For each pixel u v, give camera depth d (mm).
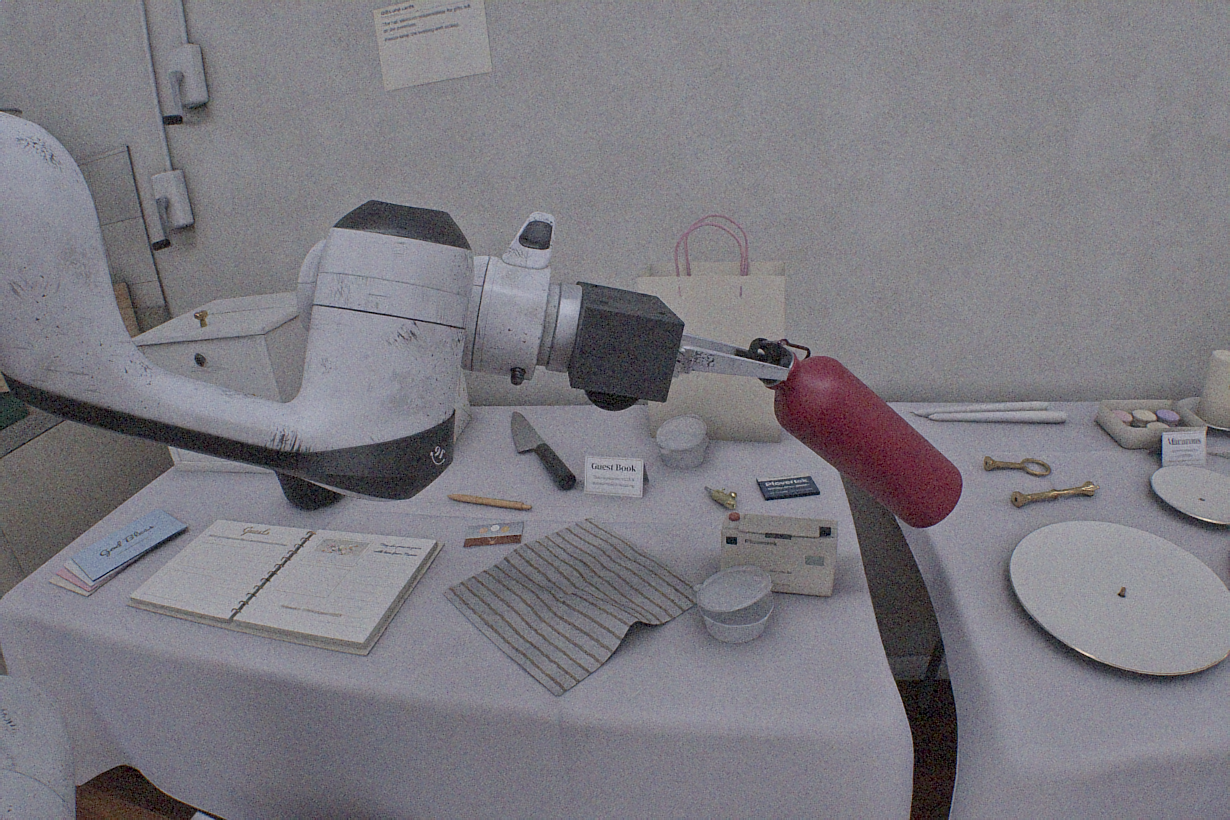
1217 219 927
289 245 1237
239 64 1091
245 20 1052
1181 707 475
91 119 1177
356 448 351
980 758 512
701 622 679
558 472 953
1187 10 798
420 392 366
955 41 908
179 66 1066
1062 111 918
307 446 342
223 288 1303
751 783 575
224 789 738
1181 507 734
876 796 531
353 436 351
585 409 1214
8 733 305
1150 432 879
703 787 583
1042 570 674
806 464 964
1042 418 1002
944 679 1428
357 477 353
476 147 1104
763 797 579
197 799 772
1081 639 567
